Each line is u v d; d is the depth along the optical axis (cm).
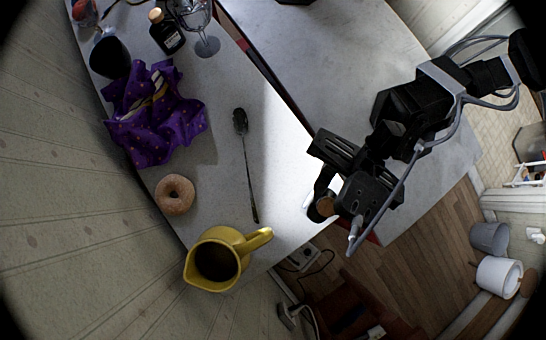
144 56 55.9
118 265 30.7
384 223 62.1
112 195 41.0
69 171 31.7
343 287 113.5
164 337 28.4
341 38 65.4
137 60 48.8
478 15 63.7
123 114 52.4
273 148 54.3
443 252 130.8
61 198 26.8
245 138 54.5
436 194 62.5
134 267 34.0
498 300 109.2
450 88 23.1
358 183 25.8
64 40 51.1
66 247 22.9
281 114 54.8
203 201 53.6
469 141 63.5
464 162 63.1
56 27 48.2
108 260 29.3
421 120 24.9
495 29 69.4
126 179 50.3
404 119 26.6
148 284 34.4
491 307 108.9
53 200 24.9
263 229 45.8
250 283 82.6
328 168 34.8
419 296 129.1
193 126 51.7
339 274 130.6
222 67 55.5
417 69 27.7
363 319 112.2
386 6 66.4
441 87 24.1
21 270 14.5
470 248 130.7
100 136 49.0
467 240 131.1
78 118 42.7
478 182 133.1
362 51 65.2
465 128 63.8
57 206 25.2
